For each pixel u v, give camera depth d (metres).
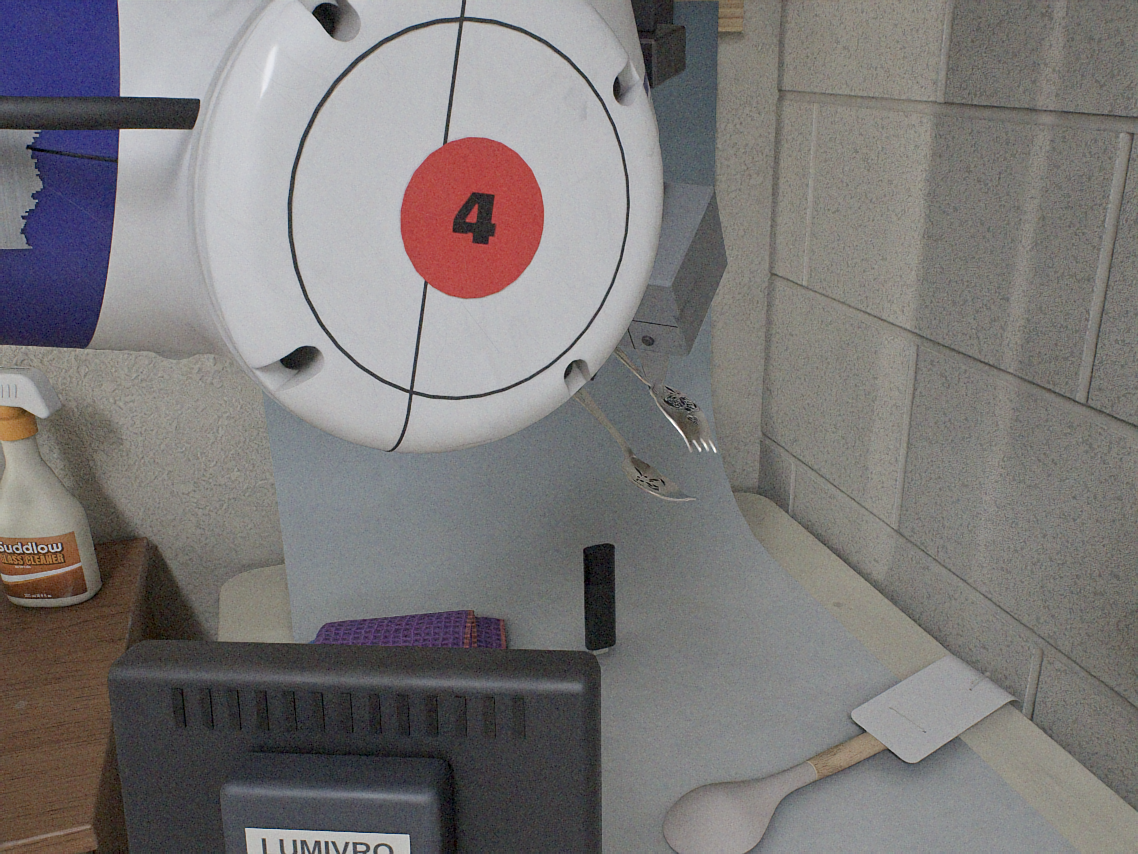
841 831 0.706
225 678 0.278
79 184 0.175
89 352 0.987
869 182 0.963
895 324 0.955
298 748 0.280
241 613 0.997
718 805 0.695
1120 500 0.719
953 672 0.840
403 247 0.183
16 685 0.807
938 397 0.905
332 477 1.058
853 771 0.763
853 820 0.715
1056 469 0.776
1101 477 0.733
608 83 0.195
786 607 0.984
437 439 0.200
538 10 0.183
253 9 0.166
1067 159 0.725
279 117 0.165
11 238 0.174
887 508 1.007
